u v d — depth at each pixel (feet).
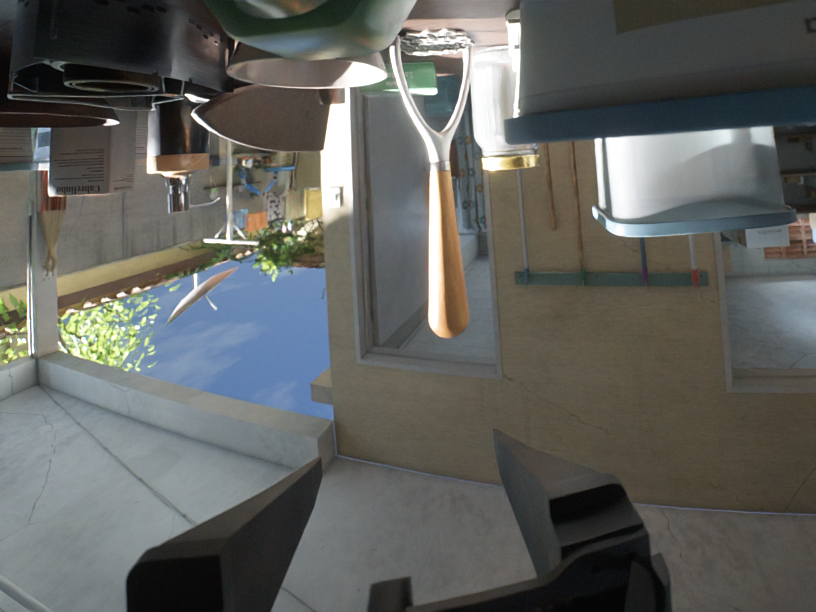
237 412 6.669
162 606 0.281
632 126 0.373
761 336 7.573
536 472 0.406
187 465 6.050
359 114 7.233
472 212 12.878
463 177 13.092
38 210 8.668
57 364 8.096
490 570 4.291
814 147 10.410
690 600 3.694
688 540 4.413
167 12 0.702
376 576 4.253
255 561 0.345
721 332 5.057
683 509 4.877
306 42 0.416
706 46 0.362
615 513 0.347
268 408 6.803
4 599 3.724
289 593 3.991
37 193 8.752
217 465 6.088
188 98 1.472
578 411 5.440
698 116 0.346
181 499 5.330
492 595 0.295
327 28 0.384
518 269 5.901
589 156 5.791
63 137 1.449
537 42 0.461
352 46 0.446
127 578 0.281
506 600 0.292
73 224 12.235
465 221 12.917
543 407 5.578
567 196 5.818
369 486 5.701
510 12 0.884
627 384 5.305
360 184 7.028
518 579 4.155
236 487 5.631
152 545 4.522
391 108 8.272
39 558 4.196
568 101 0.424
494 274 5.979
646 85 0.384
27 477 5.476
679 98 0.364
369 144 7.322
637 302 5.395
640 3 0.394
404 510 5.242
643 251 5.313
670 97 0.371
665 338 5.242
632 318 5.389
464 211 12.926
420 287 8.696
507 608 0.291
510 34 0.940
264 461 6.224
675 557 4.216
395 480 5.815
